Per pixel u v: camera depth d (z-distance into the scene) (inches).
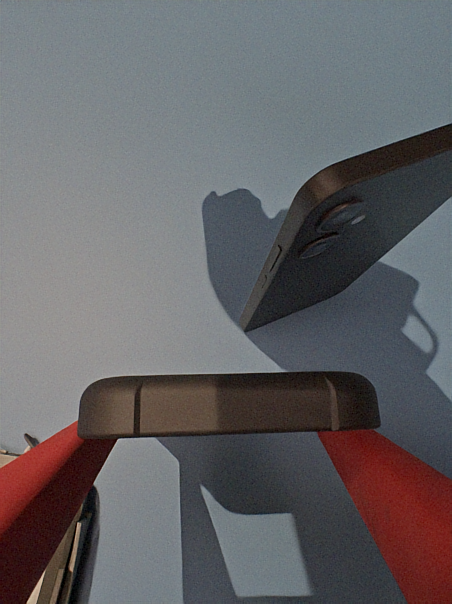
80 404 3.87
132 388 3.63
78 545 7.91
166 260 10.72
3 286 10.15
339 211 4.46
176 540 8.72
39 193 11.03
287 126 12.42
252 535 8.87
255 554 8.76
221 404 3.67
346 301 10.77
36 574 3.44
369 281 11.01
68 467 4.16
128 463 9.12
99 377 9.65
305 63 13.28
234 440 9.46
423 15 14.44
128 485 8.98
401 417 9.94
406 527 3.33
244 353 10.12
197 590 8.47
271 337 10.30
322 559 8.84
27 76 12.21
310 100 12.81
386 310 10.79
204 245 10.95
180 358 9.95
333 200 4.23
